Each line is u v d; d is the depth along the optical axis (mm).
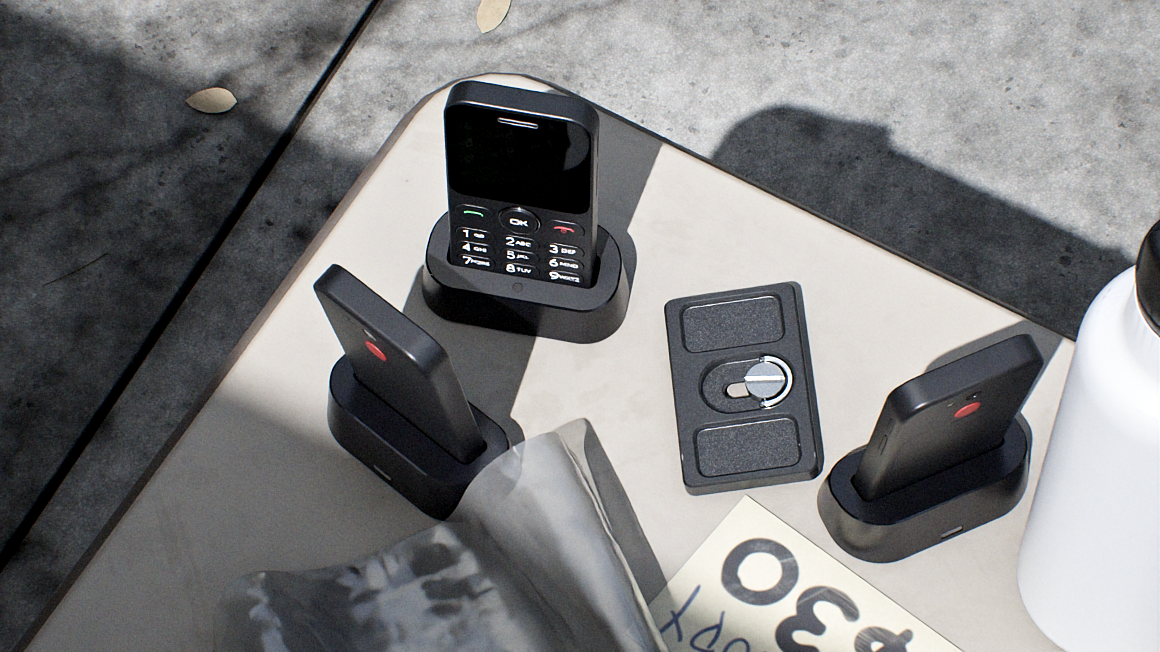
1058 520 1016
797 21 2085
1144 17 2084
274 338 1156
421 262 1172
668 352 1152
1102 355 932
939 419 1025
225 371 1163
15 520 1906
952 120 2046
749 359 1140
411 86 2062
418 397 1056
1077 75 2062
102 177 2028
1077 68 2065
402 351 1013
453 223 1122
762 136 2041
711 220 1180
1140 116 2046
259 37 2082
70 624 1099
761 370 1132
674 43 2077
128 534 1116
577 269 1130
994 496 1100
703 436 1125
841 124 2045
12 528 1904
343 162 2033
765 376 1131
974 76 2063
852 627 1095
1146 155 2031
